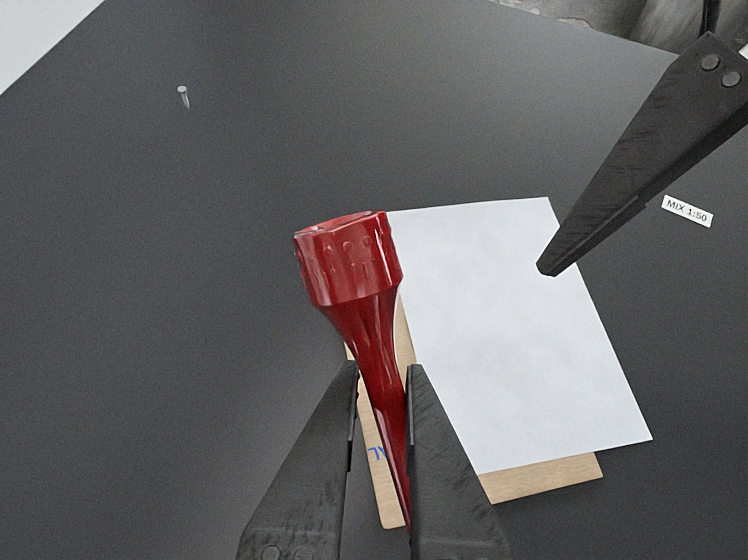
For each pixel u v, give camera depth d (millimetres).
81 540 434
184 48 737
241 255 577
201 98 691
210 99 691
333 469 143
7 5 640
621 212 156
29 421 477
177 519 446
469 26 801
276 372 514
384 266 156
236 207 608
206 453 473
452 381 516
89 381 499
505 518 462
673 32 1944
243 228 595
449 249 593
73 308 534
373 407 175
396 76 736
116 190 610
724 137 151
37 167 619
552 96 735
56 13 709
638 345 553
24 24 670
